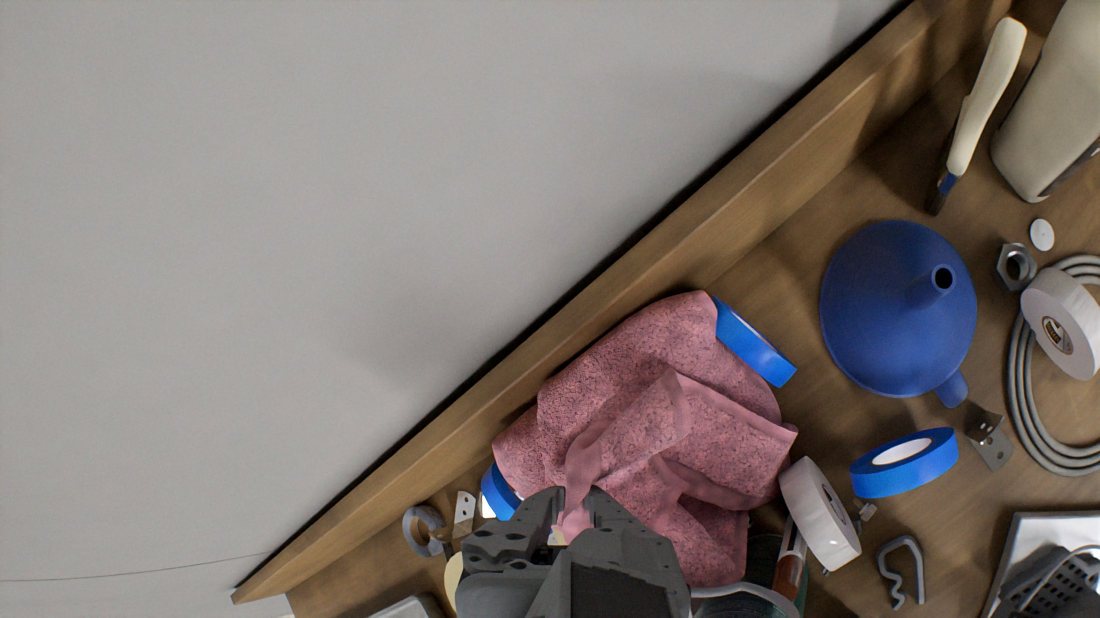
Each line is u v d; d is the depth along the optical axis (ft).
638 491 0.752
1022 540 0.580
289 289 0.525
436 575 1.431
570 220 0.739
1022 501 0.632
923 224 0.836
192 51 0.249
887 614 0.757
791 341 0.978
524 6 0.386
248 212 0.404
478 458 1.328
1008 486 0.660
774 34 0.580
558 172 0.625
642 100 0.583
